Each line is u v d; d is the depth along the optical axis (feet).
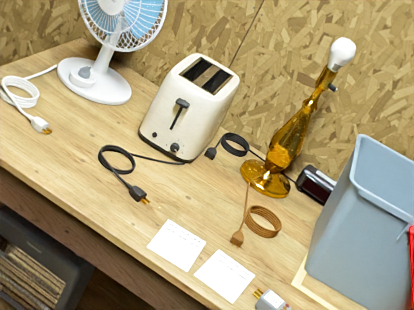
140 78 6.695
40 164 4.898
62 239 4.861
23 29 7.149
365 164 5.706
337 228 5.006
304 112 5.732
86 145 5.349
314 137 6.388
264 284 4.921
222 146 6.302
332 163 6.411
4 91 5.340
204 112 5.505
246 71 6.410
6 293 6.511
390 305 5.204
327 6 5.936
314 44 6.090
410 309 5.416
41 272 6.242
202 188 5.586
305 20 6.046
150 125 5.676
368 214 4.884
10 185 4.865
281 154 5.850
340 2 5.884
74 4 6.829
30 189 4.811
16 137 5.032
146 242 4.718
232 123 6.645
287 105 6.378
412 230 4.763
